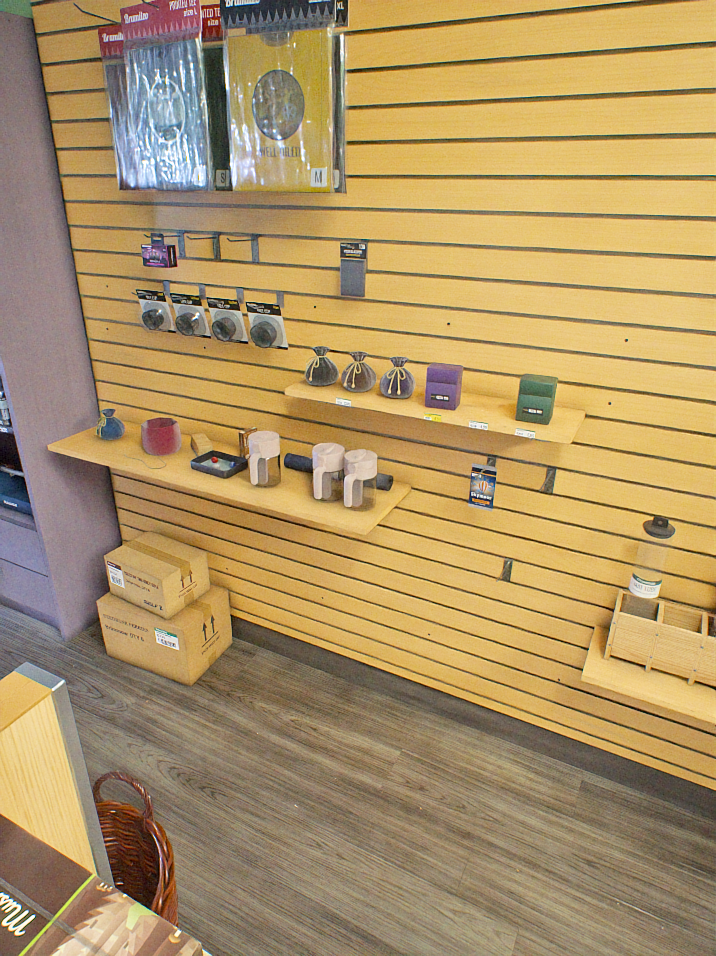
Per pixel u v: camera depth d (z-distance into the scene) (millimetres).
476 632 1951
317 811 1831
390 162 1542
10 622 2604
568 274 1450
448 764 1984
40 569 2382
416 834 1769
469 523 1818
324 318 1789
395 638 2117
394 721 2141
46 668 2360
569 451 1603
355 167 1587
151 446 2015
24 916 262
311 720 2142
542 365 1554
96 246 2086
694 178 1286
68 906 265
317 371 1676
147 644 2287
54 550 2347
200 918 1562
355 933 1533
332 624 2231
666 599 1644
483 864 1692
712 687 1534
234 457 1972
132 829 1426
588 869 1682
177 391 2160
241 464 1918
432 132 1472
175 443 2041
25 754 425
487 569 1848
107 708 2183
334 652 2307
